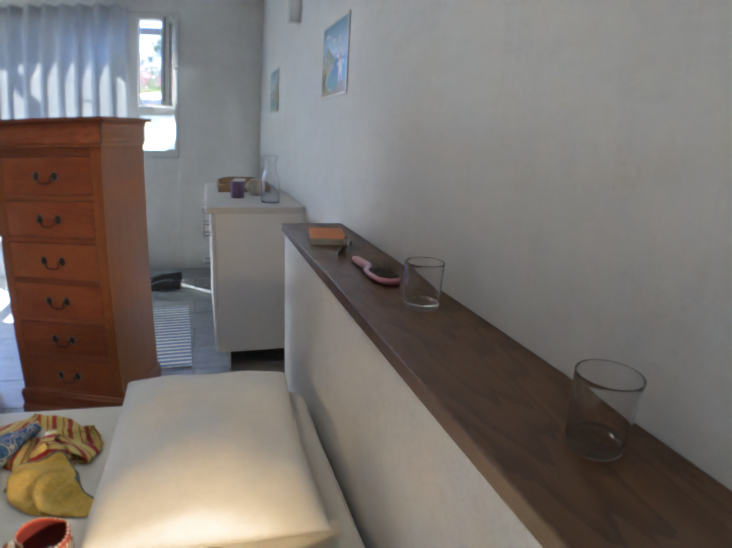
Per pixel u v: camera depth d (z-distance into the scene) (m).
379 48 1.420
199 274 4.346
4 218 1.742
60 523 0.808
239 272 2.522
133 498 0.837
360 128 1.624
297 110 2.660
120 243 1.881
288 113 2.935
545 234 0.765
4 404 2.093
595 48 0.629
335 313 1.164
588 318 0.682
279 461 0.967
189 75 4.041
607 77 0.615
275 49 3.399
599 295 0.660
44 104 3.578
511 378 0.708
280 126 3.243
